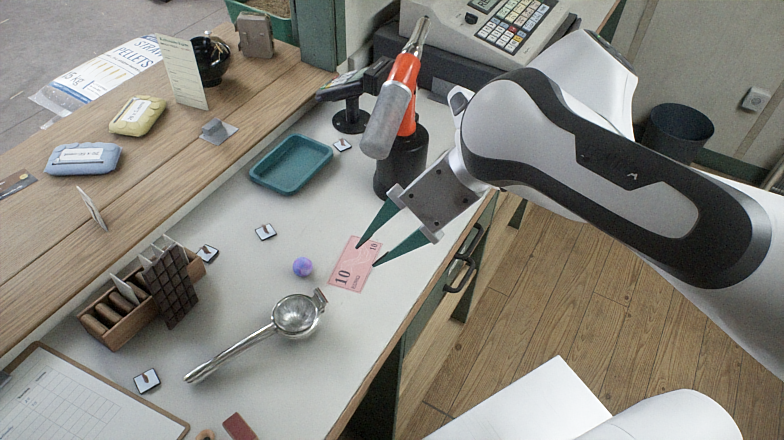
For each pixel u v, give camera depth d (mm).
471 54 1317
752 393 1901
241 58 1408
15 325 866
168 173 1112
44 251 968
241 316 946
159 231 1053
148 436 799
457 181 621
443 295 1348
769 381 1935
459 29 1299
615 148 361
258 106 1277
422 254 1058
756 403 1877
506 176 424
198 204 1116
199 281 990
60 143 1156
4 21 3276
